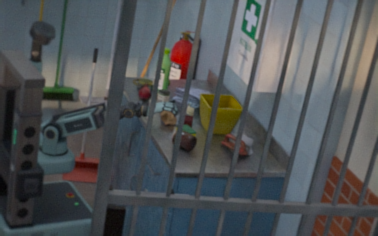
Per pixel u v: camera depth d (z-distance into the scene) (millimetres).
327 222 2989
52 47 5626
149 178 3967
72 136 5780
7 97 4065
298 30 3733
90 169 5337
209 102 4128
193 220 2860
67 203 4357
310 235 3741
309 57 3626
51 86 5696
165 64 4338
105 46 5763
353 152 3429
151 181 3940
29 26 5499
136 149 4191
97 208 2746
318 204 2950
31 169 3918
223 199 2854
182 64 4912
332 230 3541
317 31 3560
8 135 4165
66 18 5567
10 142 4153
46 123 4119
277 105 2726
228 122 4017
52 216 4198
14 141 3846
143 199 2772
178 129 2690
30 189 3942
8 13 5405
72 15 5572
